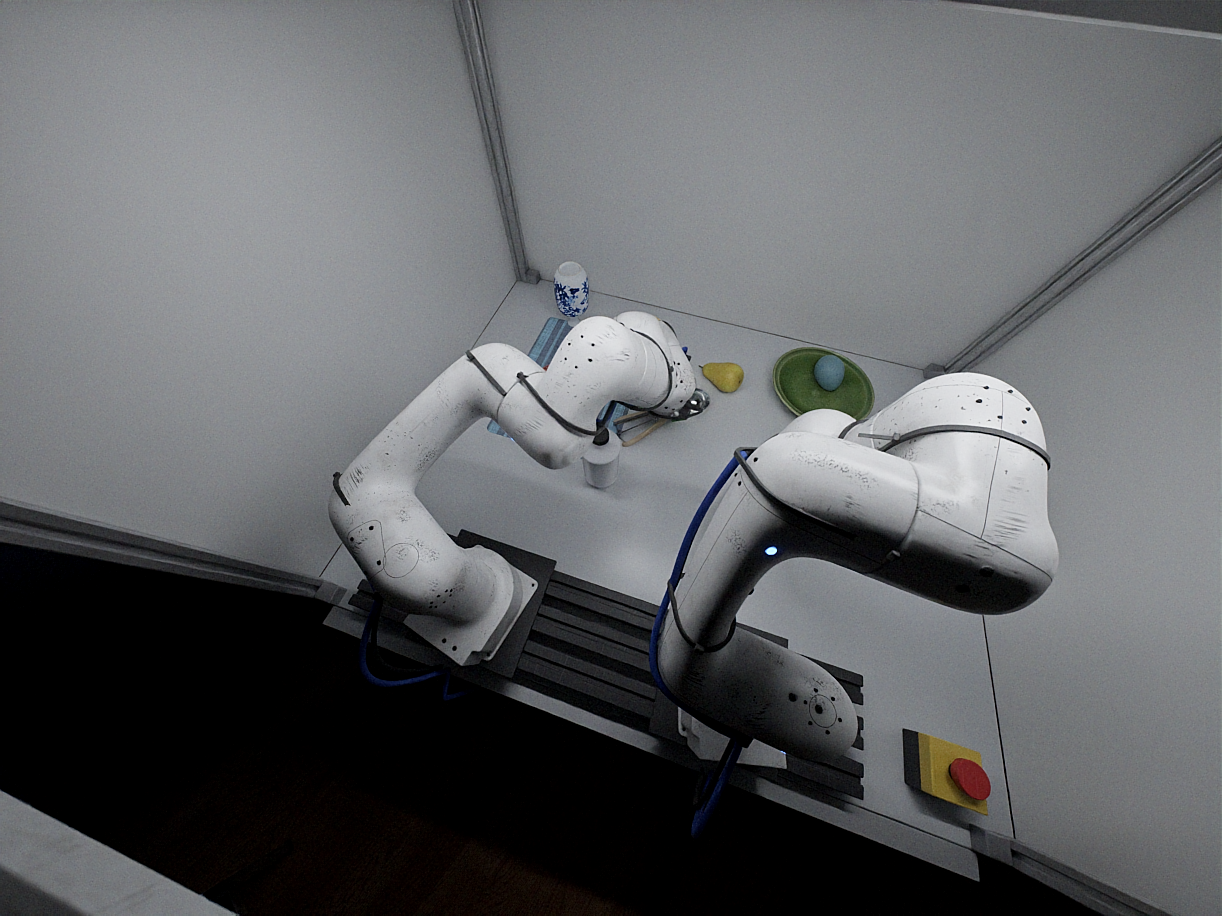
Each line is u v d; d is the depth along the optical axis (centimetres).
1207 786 37.1
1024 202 59.7
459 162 69.3
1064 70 48.0
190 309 38.7
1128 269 57.6
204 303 39.6
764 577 66.6
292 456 54.0
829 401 83.7
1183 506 44.3
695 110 62.6
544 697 57.7
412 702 122.2
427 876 103.5
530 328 94.0
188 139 35.1
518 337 92.5
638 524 70.7
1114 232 58.6
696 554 30.0
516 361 39.4
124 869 5.0
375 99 51.0
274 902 100.5
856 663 60.6
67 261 30.5
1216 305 46.5
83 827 99.2
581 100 66.2
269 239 43.7
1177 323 49.8
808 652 61.2
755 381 87.6
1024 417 23.1
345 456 63.1
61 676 123.4
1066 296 66.2
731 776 53.8
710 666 30.4
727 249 80.4
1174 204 53.1
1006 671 58.2
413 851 105.8
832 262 76.1
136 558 37.8
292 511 56.5
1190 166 50.9
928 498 21.0
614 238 86.3
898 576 22.1
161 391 38.3
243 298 42.8
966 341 81.3
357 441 64.7
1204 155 49.7
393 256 61.1
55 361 31.3
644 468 76.3
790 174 65.9
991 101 52.0
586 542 68.9
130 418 36.6
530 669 55.7
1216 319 46.2
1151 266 54.7
